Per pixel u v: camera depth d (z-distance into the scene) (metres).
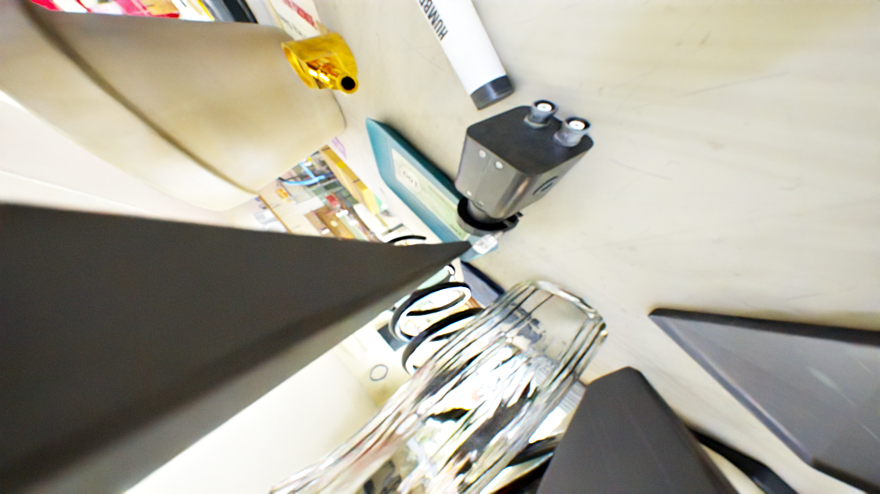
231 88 0.223
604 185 0.101
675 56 0.061
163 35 0.202
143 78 0.191
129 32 0.192
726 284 0.091
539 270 0.200
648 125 0.076
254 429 2.435
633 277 0.125
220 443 2.090
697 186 0.077
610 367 0.226
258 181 0.300
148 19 0.207
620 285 0.137
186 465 1.797
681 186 0.080
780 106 0.055
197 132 0.218
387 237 3.229
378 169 0.320
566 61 0.081
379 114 0.229
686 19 0.056
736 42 0.053
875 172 0.051
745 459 0.155
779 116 0.056
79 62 0.172
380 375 5.176
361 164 0.455
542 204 0.140
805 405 0.098
